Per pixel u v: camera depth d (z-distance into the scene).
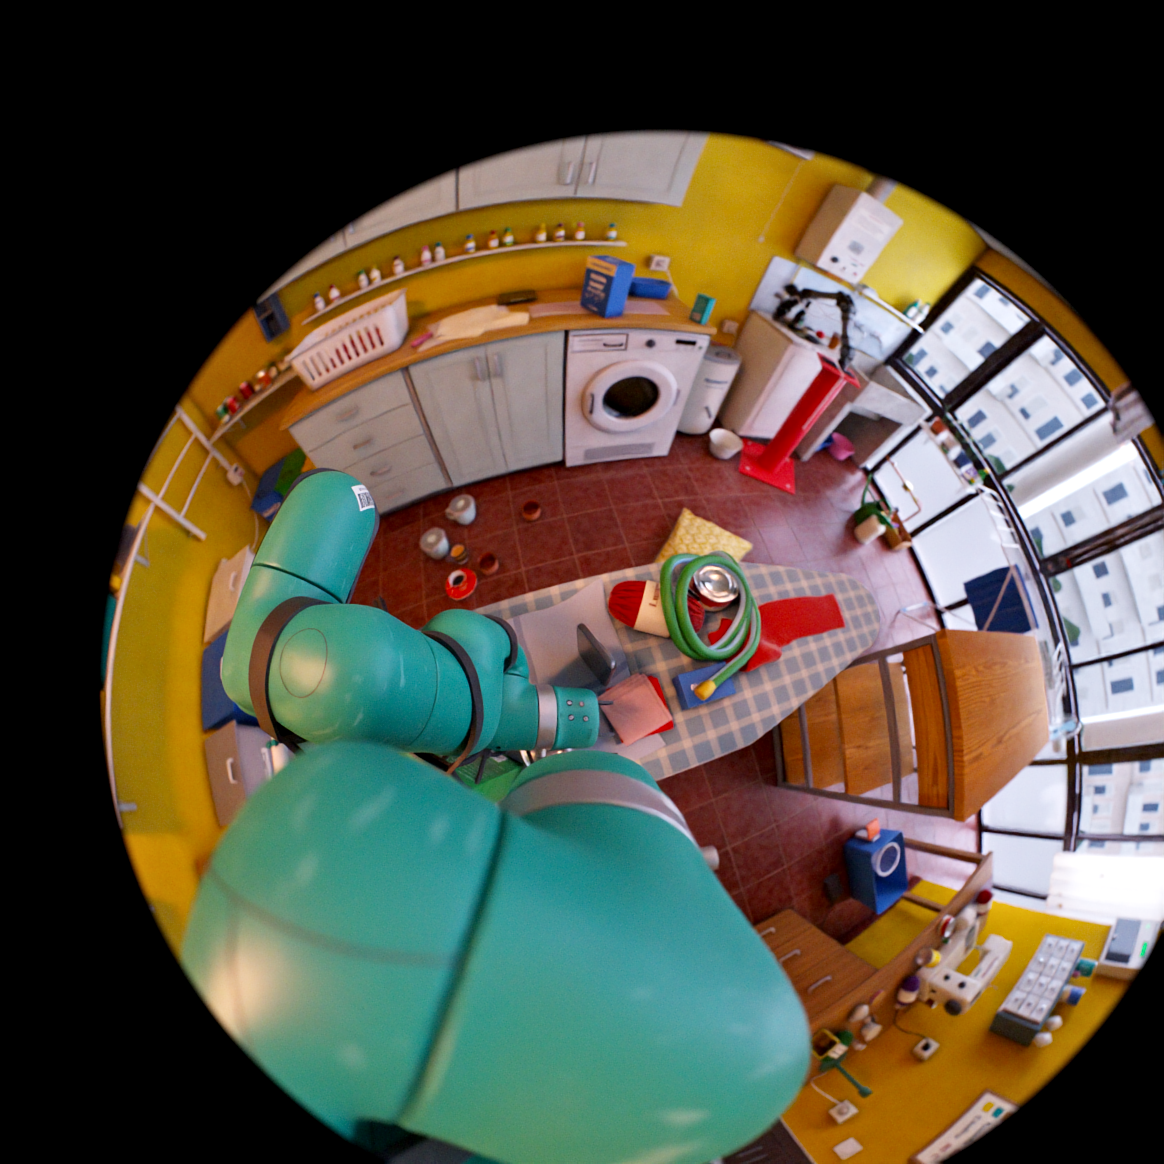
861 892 1.391
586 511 1.528
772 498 1.808
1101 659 0.772
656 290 0.771
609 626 0.549
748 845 1.428
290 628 0.087
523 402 1.004
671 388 1.140
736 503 1.734
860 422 1.861
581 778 0.098
